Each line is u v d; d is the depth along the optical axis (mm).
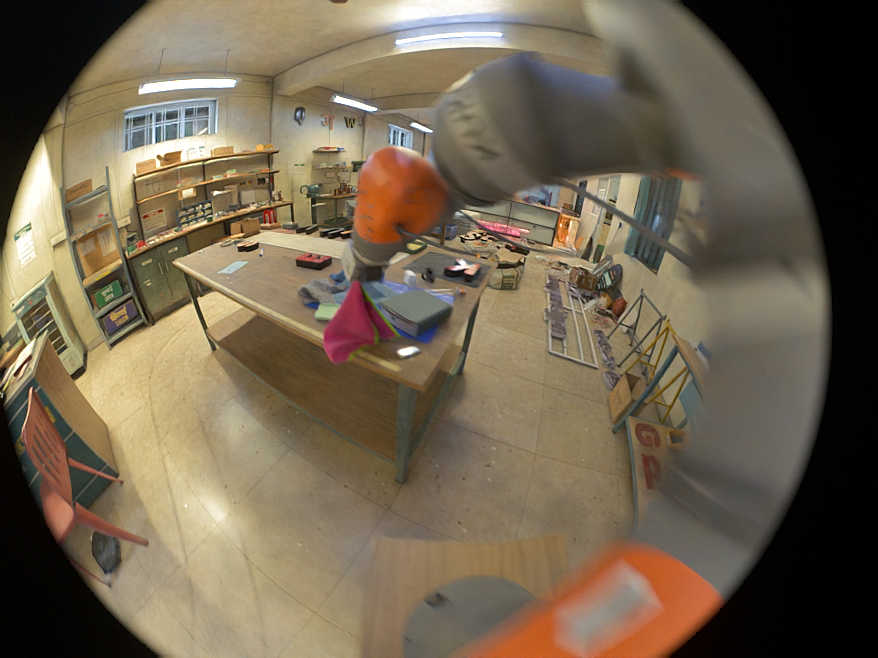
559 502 923
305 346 1507
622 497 862
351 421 1093
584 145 131
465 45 1378
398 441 826
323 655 304
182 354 1552
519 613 123
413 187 273
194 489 771
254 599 443
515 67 111
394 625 201
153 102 979
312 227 1654
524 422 1369
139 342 1554
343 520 858
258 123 2515
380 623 203
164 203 1840
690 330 1175
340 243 1389
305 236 1527
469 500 978
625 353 1993
